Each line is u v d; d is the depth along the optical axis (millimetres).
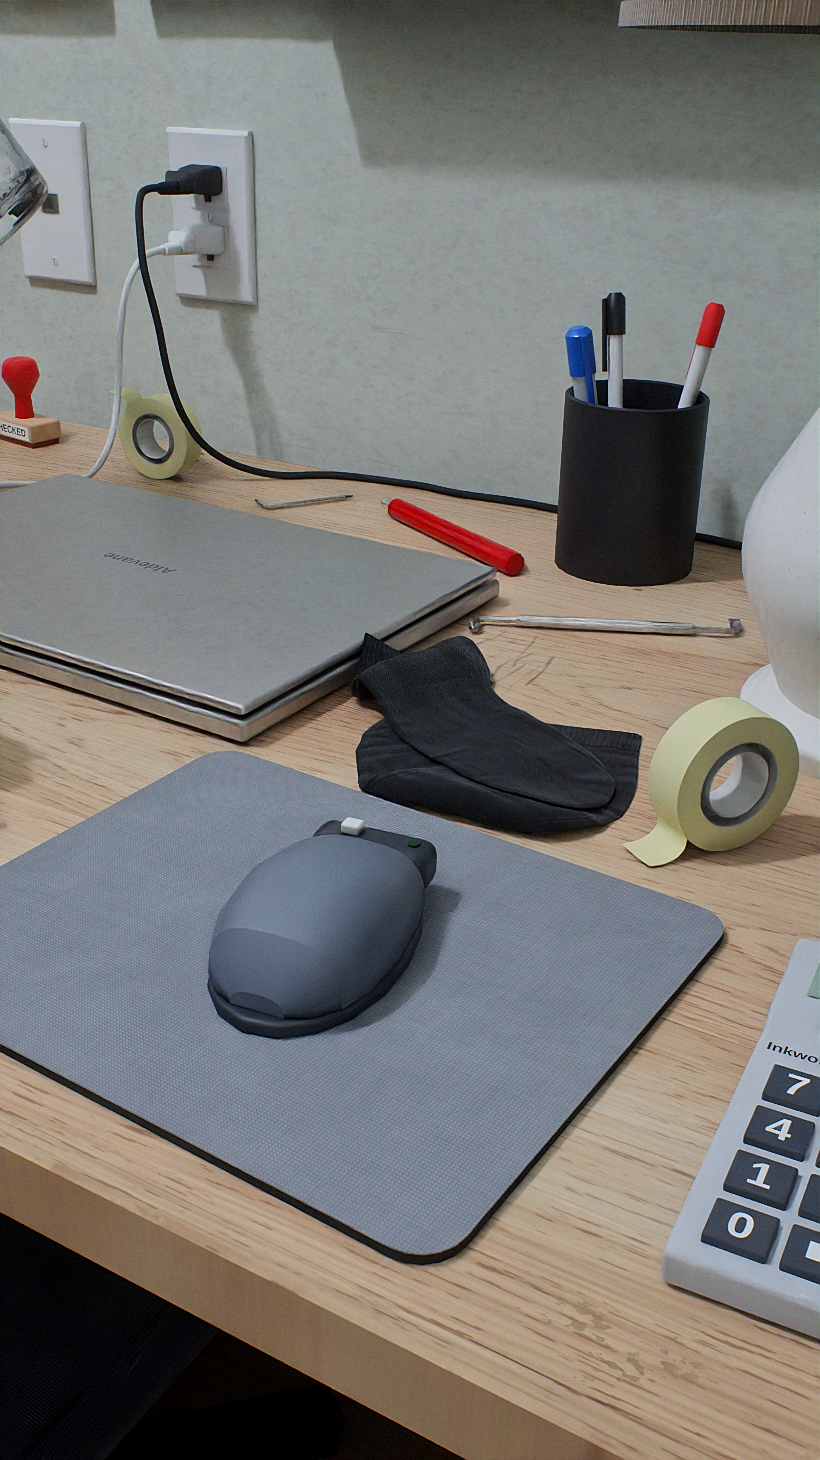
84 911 486
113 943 469
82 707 644
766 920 496
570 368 777
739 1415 316
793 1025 421
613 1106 407
